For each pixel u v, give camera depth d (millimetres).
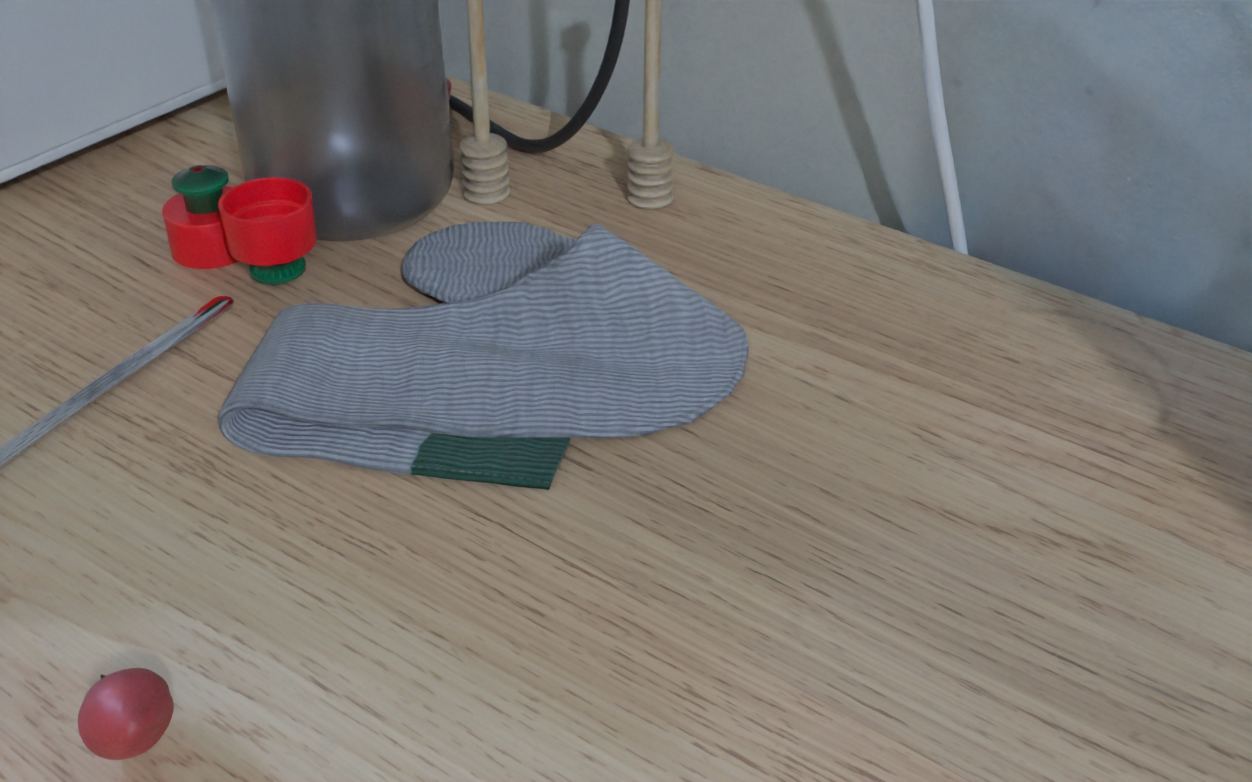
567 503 445
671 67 668
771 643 397
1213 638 400
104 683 354
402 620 403
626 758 364
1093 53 537
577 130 605
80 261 563
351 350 493
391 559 424
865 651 395
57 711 375
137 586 414
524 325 505
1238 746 368
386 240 578
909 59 587
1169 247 556
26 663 389
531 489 451
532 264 555
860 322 530
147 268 559
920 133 601
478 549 428
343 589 413
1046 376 503
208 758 363
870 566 423
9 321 527
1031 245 594
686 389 486
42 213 594
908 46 584
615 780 358
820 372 504
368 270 559
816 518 440
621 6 550
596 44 690
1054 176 572
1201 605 410
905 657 393
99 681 356
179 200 564
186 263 558
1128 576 420
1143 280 570
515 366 483
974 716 376
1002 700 380
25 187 613
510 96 745
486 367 482
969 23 563
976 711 377
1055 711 377
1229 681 386
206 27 647
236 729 371
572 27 694
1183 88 522
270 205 550
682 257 568
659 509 443
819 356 512
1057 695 382
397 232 583
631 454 465
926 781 359
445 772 360
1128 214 560
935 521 439
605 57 572
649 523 438
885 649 395
